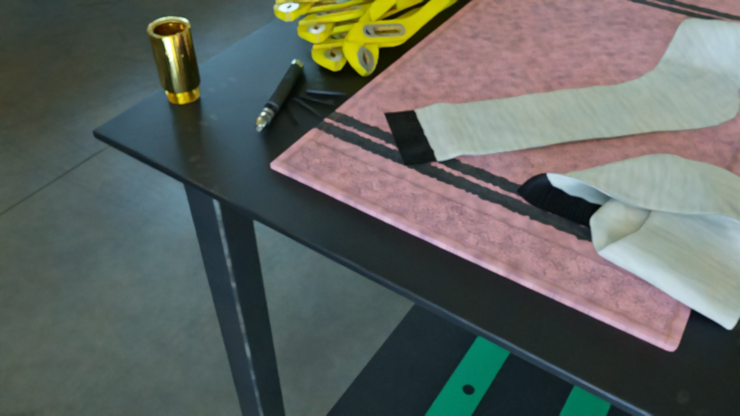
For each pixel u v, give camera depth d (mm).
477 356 1154
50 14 2579
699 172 436
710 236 411
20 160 1909
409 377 1125
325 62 557
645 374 346
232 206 448
